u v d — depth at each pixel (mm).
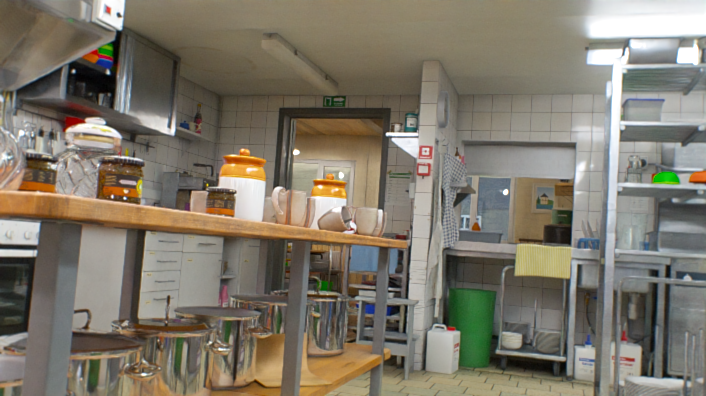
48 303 857
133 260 1858
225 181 1901
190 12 4007
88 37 3653
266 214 2124
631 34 3851
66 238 870
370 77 5229
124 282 1860
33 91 3850
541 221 9321
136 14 4114
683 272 4327
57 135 4187
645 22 3647
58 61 3654
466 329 4780
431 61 4651
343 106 5890
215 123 6218
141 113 4543
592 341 5086
